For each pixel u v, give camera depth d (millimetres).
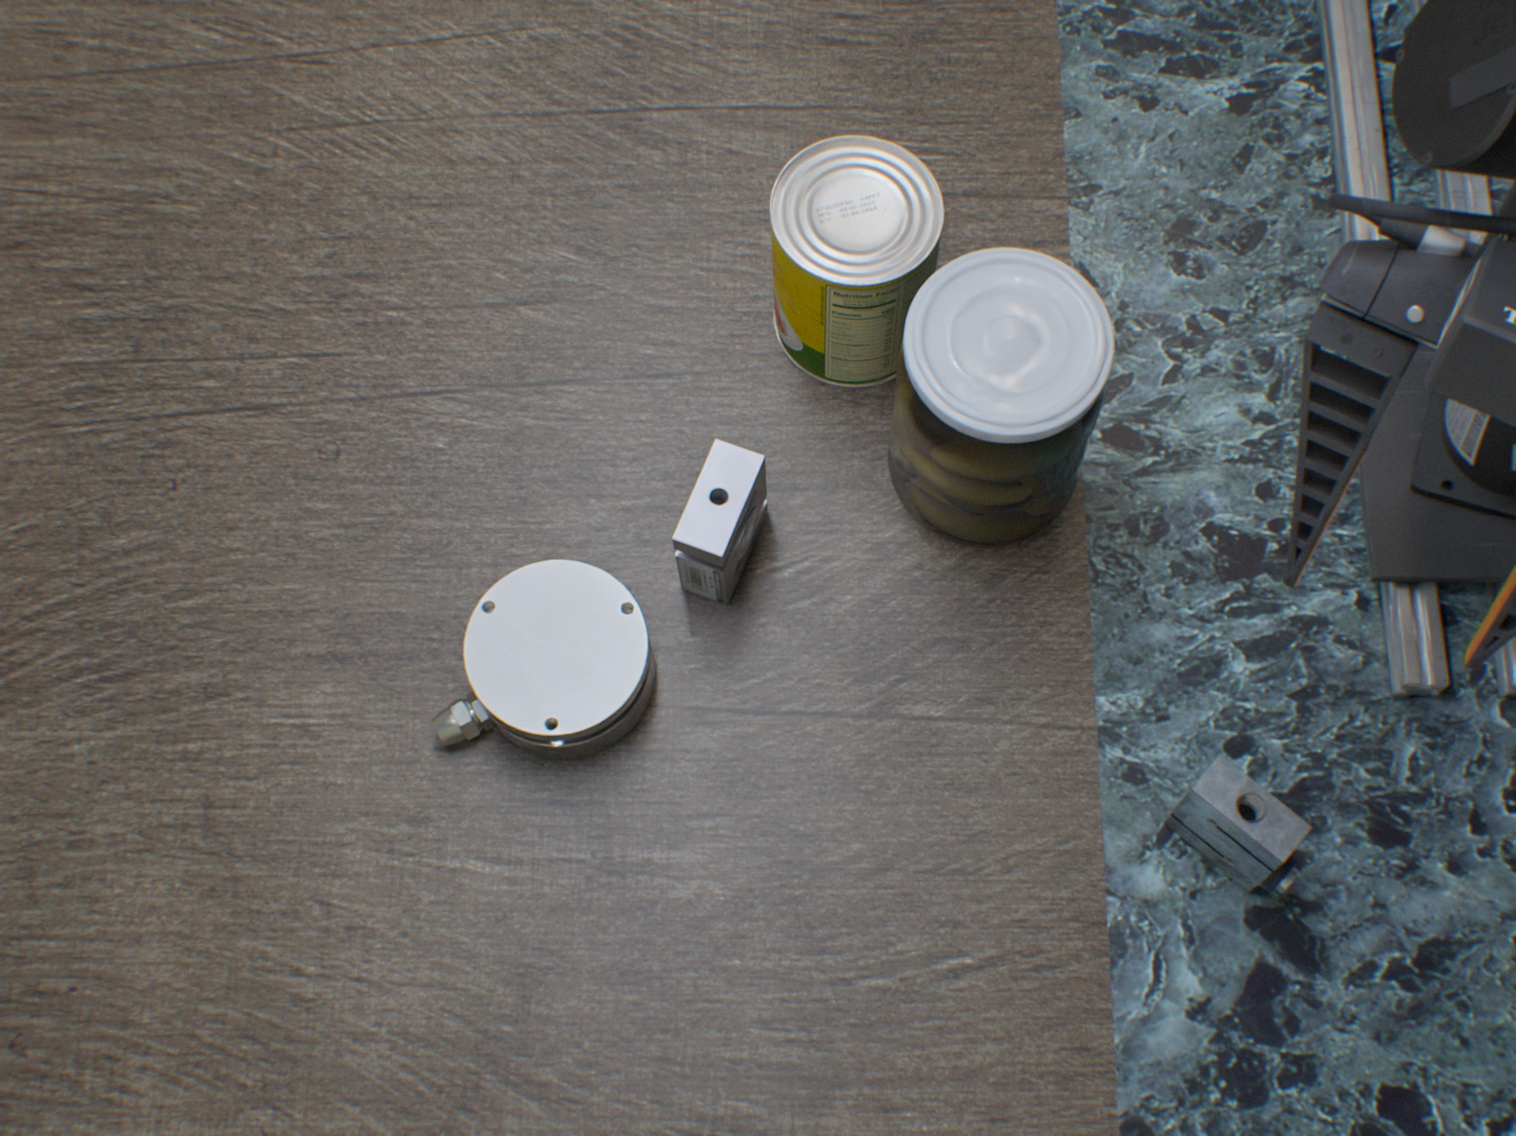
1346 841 836
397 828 840
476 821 841
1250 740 852
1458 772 847
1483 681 861
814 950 821
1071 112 963
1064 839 837
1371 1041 808
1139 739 853
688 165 953
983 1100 799
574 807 843
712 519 818
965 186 948
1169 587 877
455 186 950
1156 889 830
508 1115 799
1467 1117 797
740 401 909
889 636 869
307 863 835
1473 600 874
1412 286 654
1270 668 863
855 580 878
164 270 935
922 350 766
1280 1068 804
